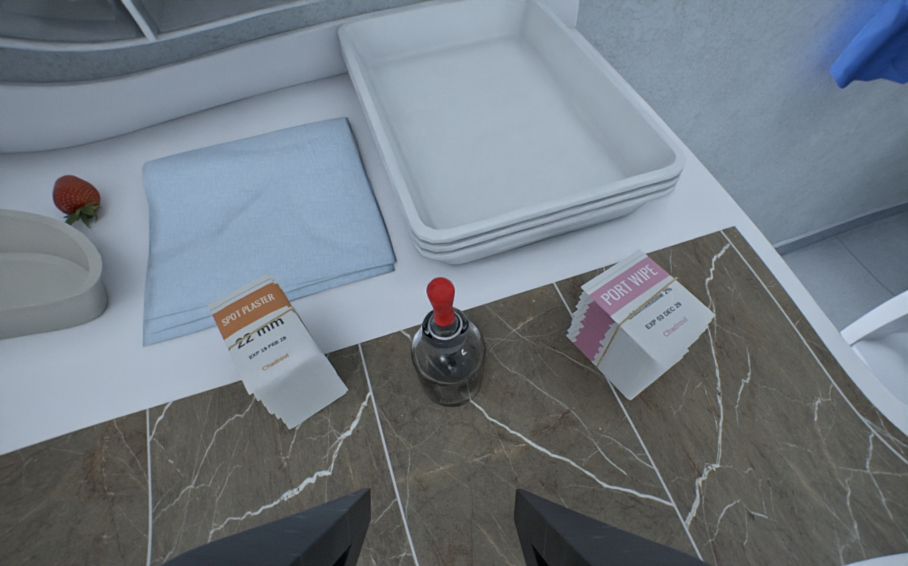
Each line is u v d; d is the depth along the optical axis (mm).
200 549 77
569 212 339
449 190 396
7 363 339
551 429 306
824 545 262
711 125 845
